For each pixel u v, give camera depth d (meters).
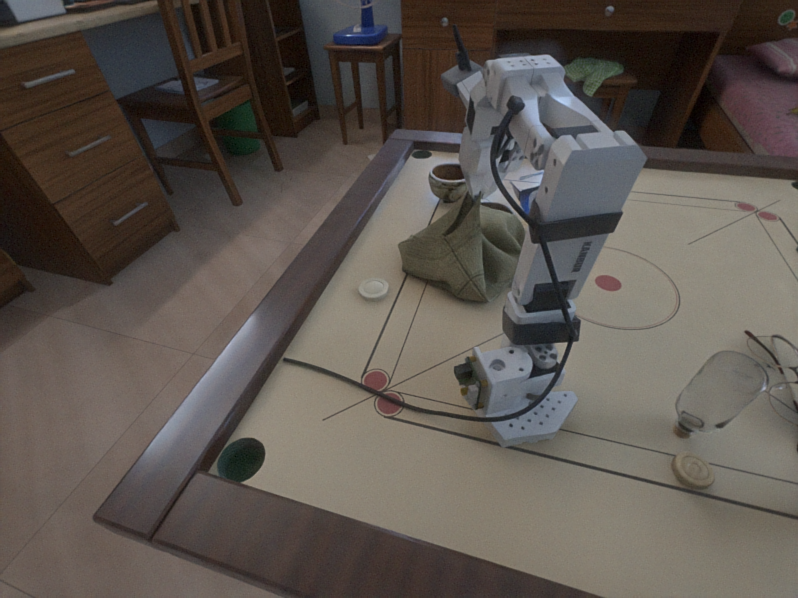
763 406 0.390
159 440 0.367
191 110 1.551
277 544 0.301
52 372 1.167
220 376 0.417
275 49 2.079
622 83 1.558
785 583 0.288
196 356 1.190
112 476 0.934
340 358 0.454
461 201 0.501
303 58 2.364
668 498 0.332
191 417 0.383
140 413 1.055
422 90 1.803
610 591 0.288
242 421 0.400
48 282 1.476
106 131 1.312
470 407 0.402
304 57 2.359
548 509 0.330
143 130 1.730
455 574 0.283
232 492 0.330
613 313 0.488
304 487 0.351
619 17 1.427
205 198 1.898
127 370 1.161
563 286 0.325
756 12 1.649
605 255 0.571
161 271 1.498
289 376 0.438
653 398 0.401
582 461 0.358
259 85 2.244
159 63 2.077
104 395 1.101
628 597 0.286
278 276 1.449
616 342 0.455
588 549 0.308
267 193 1.910
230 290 1.403
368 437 0.383
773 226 0.606
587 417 0.389
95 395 1.102
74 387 1.125
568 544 0.311
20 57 1.064
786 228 0.601
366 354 0.457
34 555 0.820
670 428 0.377
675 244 0.583
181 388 1.108
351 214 0.641
